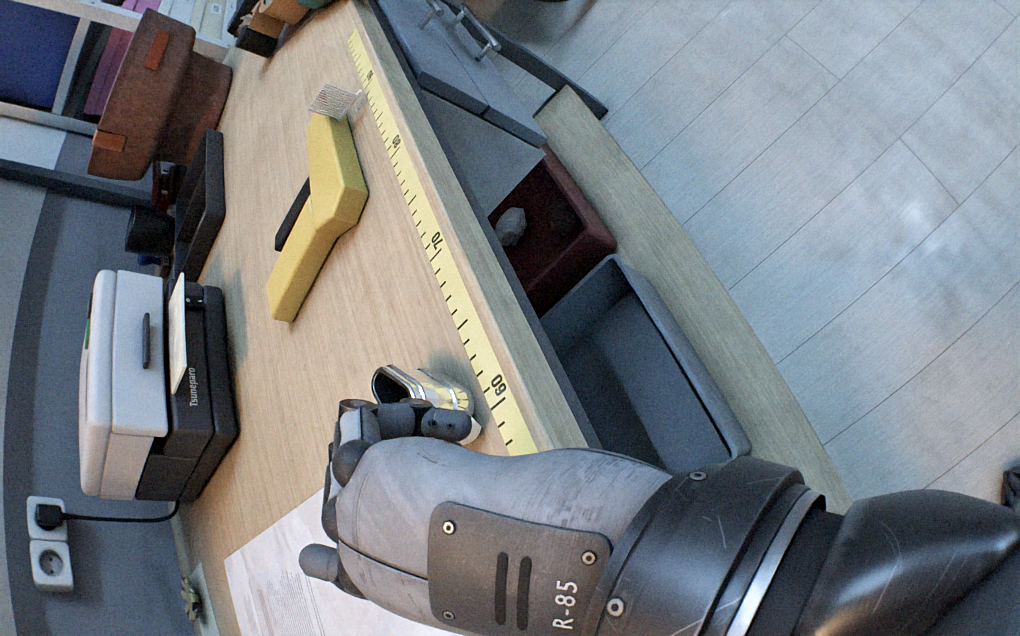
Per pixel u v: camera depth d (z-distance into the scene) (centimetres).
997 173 71.6
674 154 123.3
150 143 67.9
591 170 116.8
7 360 62.6
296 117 51.8
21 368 64.3
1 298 66.3
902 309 85.0
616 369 106.1
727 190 113.3
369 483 12.5
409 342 32.8
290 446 42.1
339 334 38.5
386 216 36.5
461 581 11.2
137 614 58.1
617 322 107.4
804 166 101.3
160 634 58.8
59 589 49.6
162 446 48.1
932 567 5.8
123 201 98.5
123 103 60.7
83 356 50.6
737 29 113.9
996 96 70.6
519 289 38.9
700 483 9.7
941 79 79.4
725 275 111.7
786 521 8.2
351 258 38.8
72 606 50.7
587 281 98.4
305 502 39.4
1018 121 67.3
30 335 68.6
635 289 91.0
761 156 108.3
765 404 85.6
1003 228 70.8
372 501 12.3
